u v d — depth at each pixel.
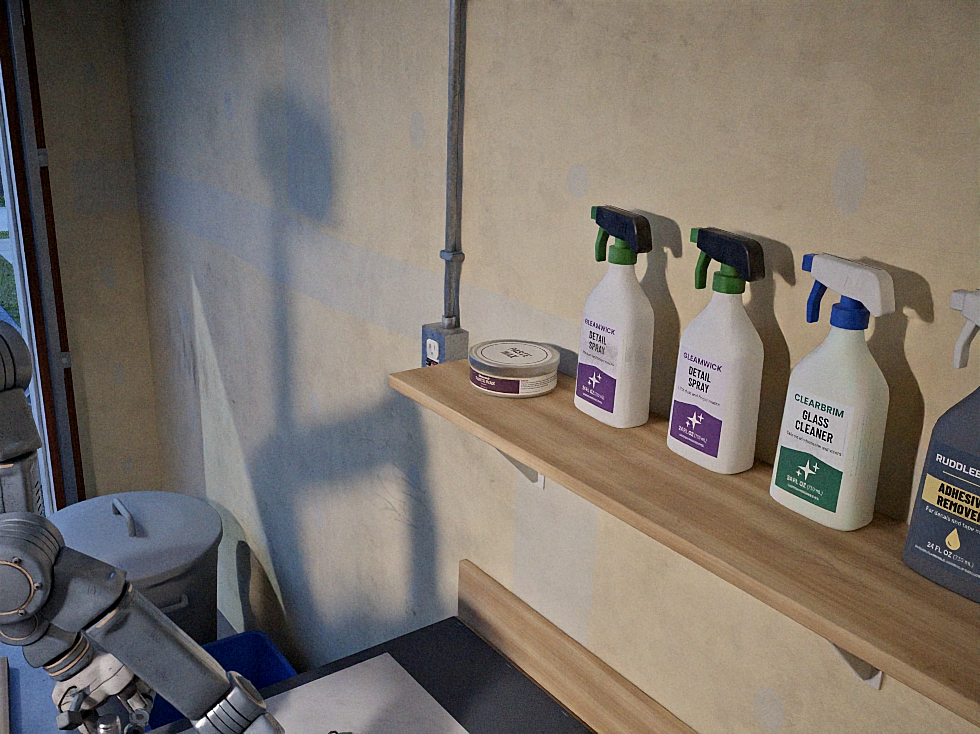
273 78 1.996
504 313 1.475
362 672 1.523
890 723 1.032
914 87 0.894
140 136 2.770
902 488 0.973
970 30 0.845
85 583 1.053
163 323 2.890
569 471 1.065
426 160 1.581
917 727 1.006
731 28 1.049
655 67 1.147
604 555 1.378
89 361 2.945
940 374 0.921
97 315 2.920
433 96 1.534
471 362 1.294
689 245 1.150
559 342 1.379
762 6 1.013
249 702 1.146
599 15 1.207
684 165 1.136
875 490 0.954
